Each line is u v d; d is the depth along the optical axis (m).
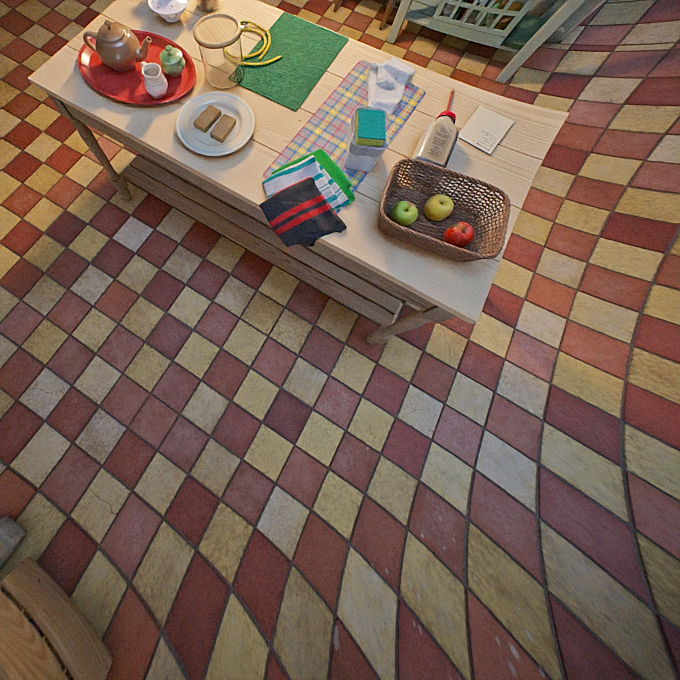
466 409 1.491
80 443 1.452
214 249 1.771
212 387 1.531
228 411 1.492
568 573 1.351
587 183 1.896
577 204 1.851
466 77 2.193
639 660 1.322
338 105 1.112
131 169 1.752
